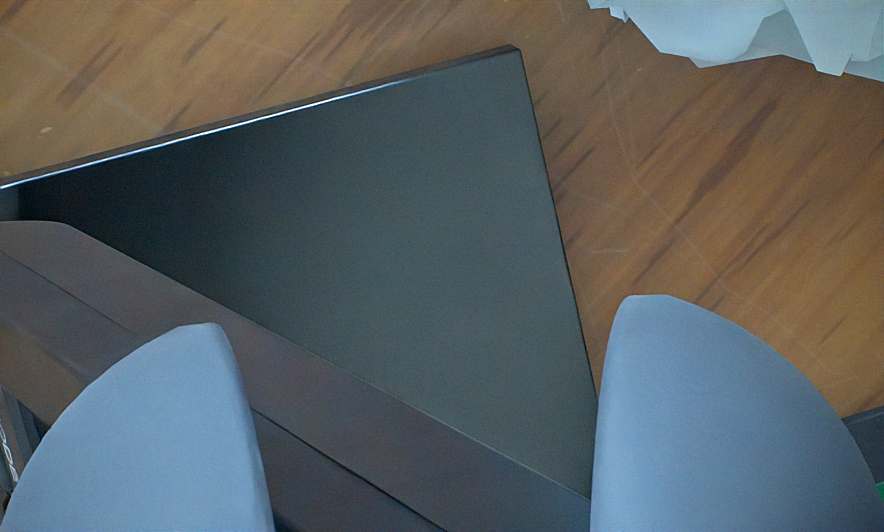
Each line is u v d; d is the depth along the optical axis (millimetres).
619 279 229
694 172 228
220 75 214
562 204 225
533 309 222
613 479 93
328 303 217
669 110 225
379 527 104
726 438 96
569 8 221
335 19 215
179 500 94
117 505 95
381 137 214
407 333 220
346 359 219
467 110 216
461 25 218
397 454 115
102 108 212
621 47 223
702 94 226
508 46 218
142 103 213
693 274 230
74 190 209
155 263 212
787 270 233
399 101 214
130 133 214
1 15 208
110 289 162
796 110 229
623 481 93
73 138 212
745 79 227
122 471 96
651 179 227
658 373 98
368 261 217
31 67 210
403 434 119
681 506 93
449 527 103
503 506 105
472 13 218
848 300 235
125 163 209
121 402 101
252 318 216
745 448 96
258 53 215
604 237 227
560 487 108
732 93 227
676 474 93
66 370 144
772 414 99
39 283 167
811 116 229
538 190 219
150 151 210
